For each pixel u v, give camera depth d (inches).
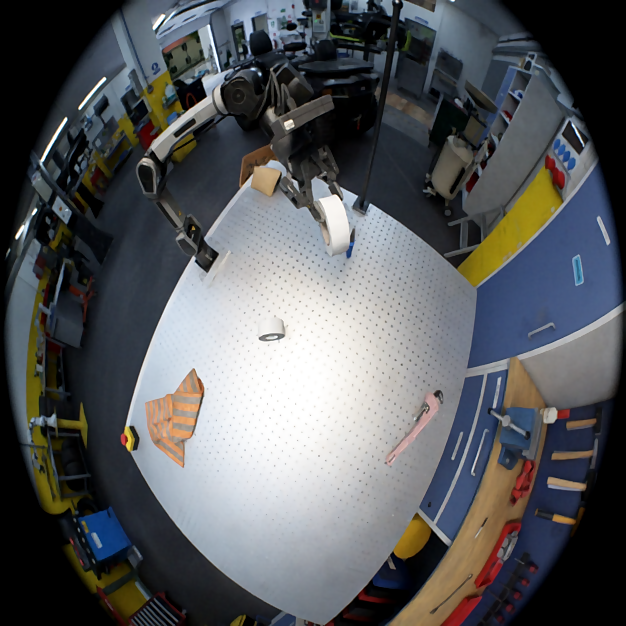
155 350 21.98
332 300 23.24
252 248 25.53
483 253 39.42
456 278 23.95
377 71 137.39
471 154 40.73
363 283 23.74
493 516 9.76
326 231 15.95
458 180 50.18
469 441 20.89
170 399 19.36
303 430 19.51
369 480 17.66
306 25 107.50
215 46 130.13
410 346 21.52
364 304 23.02
